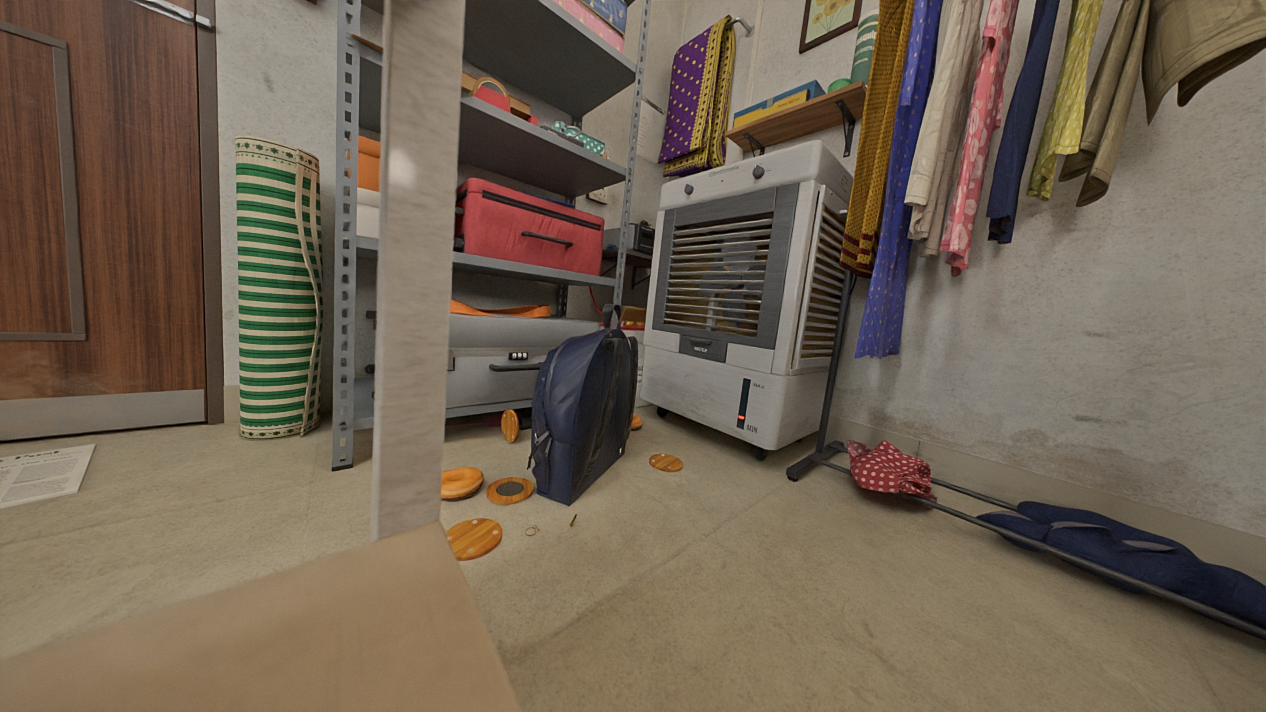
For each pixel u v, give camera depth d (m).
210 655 0.180
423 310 0.271
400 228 0.253
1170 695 0.441
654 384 1.283
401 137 0.246
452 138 0.267
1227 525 0.696
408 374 0.271
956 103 0.815
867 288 1.177
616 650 0.426
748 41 1.533
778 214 0.926
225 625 0.196
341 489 0.693
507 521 0.647
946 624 0.515
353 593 0.224
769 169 0.947
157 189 0.803
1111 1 0.808
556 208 1.072
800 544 0.668
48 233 0.721
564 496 0.710
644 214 1.834
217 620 0.198
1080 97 0.602
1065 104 0.628
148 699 0.160
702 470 0.941
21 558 0.468
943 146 0.779
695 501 0.782
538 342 1.040
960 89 0.811
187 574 0.470
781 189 0.920
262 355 0.832
